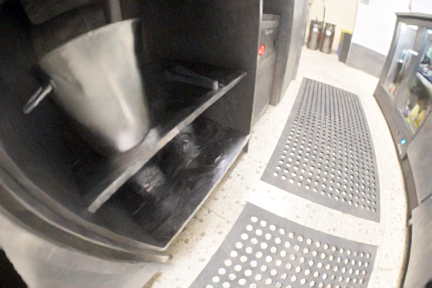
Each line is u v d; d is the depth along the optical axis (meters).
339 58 1.871
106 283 0.096
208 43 0.448
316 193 0.480
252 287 0.262
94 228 0.112
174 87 0.369
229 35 0.396
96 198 0.142
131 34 0.145
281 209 0.461
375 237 0.280
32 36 0.155
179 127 0.261
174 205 0.377
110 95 0.149
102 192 0.151
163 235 0.306
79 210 0.105
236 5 0.330
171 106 0.303
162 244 0.286
